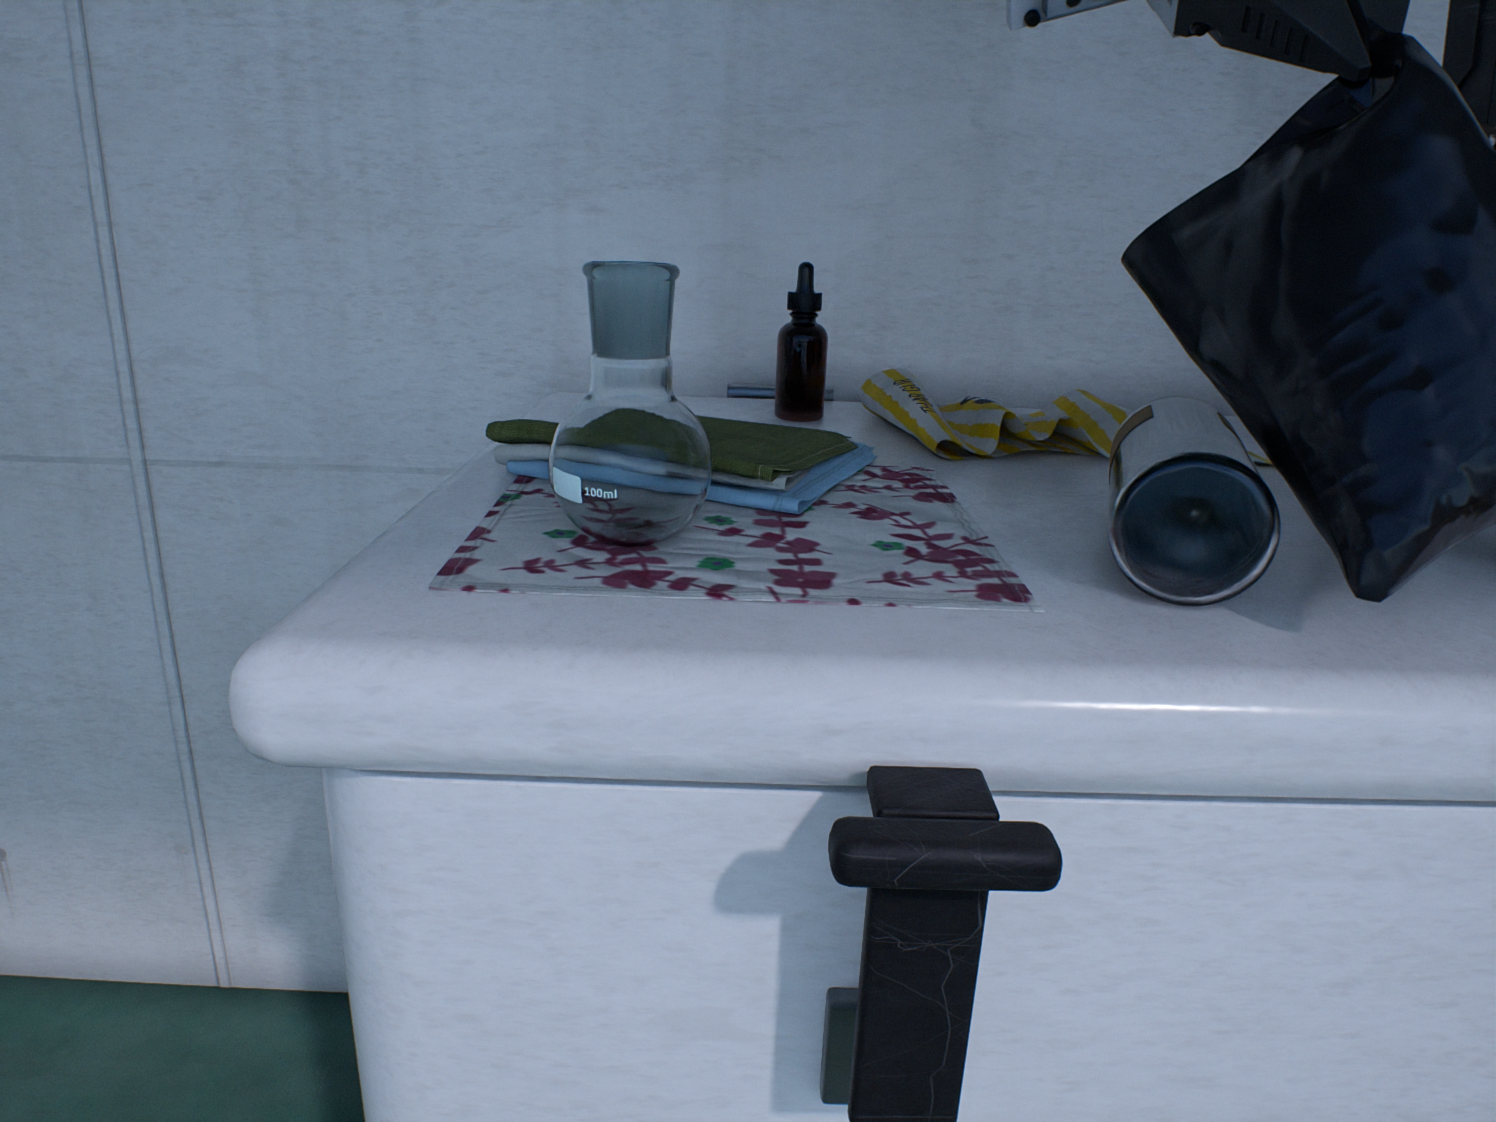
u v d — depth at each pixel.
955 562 0.385
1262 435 0.341
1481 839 0.315
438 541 0.392
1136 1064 0.344
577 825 0.315
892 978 0.283
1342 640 0.324
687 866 0.319
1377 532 0.302
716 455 0.454
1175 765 0.293
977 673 0.296
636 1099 0.350
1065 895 0.322
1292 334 0.324
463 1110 0.352
